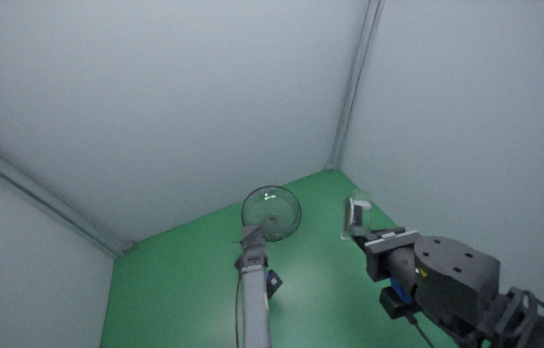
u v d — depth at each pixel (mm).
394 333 704
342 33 749
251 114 799
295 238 930
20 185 638
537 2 467
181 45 590
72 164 678
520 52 496
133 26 536
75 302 703
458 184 670
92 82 573
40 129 599
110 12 512
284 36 677
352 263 844
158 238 990
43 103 569
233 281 832
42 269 637
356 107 929
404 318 727
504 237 625
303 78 793
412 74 683
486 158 593
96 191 759
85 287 754
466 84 579
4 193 615
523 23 484
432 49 621
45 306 617
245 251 550
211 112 733
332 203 1042
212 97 703
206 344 716
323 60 781
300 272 834
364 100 877
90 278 785
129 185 790
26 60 517
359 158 1014
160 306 802
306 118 918
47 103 571
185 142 766
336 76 846
